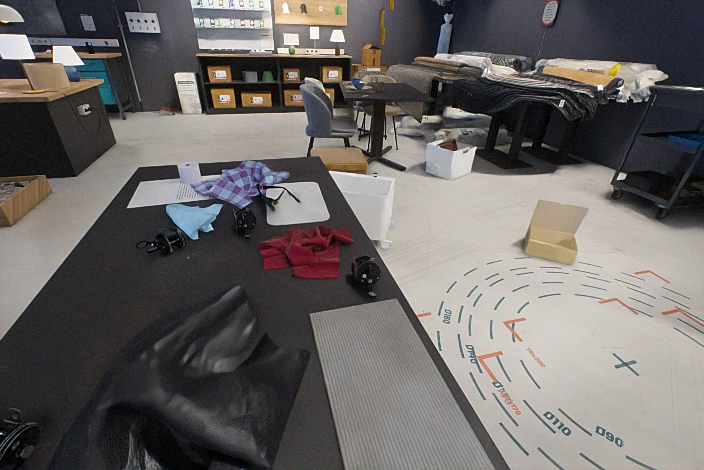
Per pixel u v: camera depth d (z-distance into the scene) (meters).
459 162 3.262
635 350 1.509
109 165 3.401
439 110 6.085
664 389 1.341
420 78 4.619
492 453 0.413
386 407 0.456
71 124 3.133
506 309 1.719
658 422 1.223
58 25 4.874
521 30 4.714
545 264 2.077
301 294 0.657
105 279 0.682
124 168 3.338
